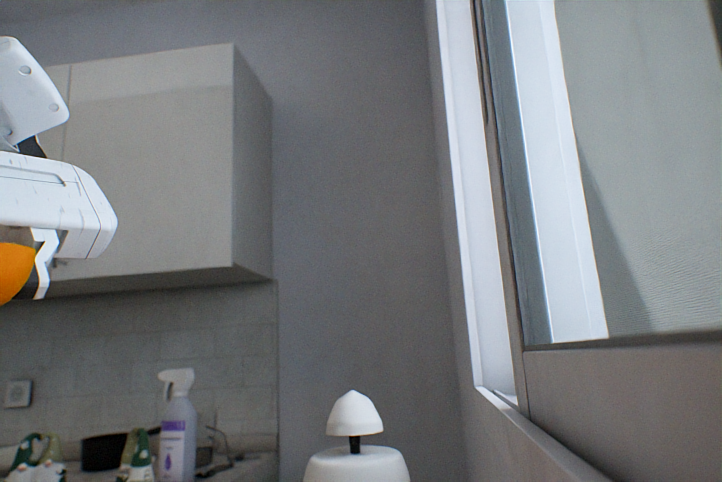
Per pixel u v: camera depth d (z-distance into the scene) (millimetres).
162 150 1446
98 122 1503
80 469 1438
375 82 1773
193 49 1513
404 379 1517
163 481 1139
